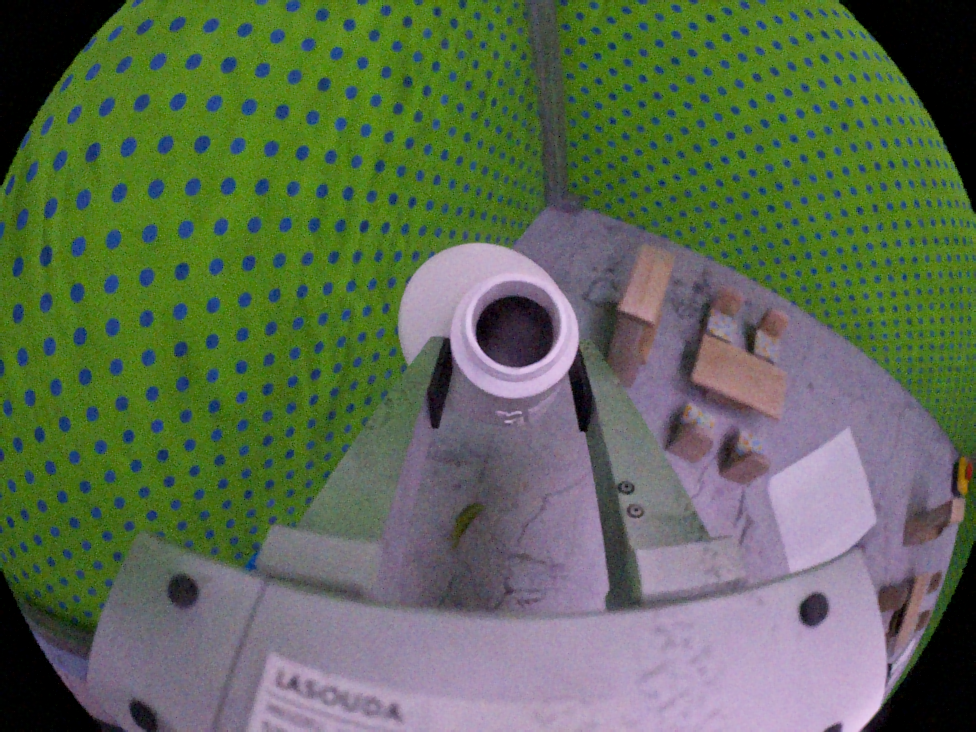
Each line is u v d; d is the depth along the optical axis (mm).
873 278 333
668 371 487
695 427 367
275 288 295
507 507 444
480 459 475
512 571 409
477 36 312
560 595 388
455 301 145
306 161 257
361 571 59
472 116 387
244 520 362
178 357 234
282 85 197
